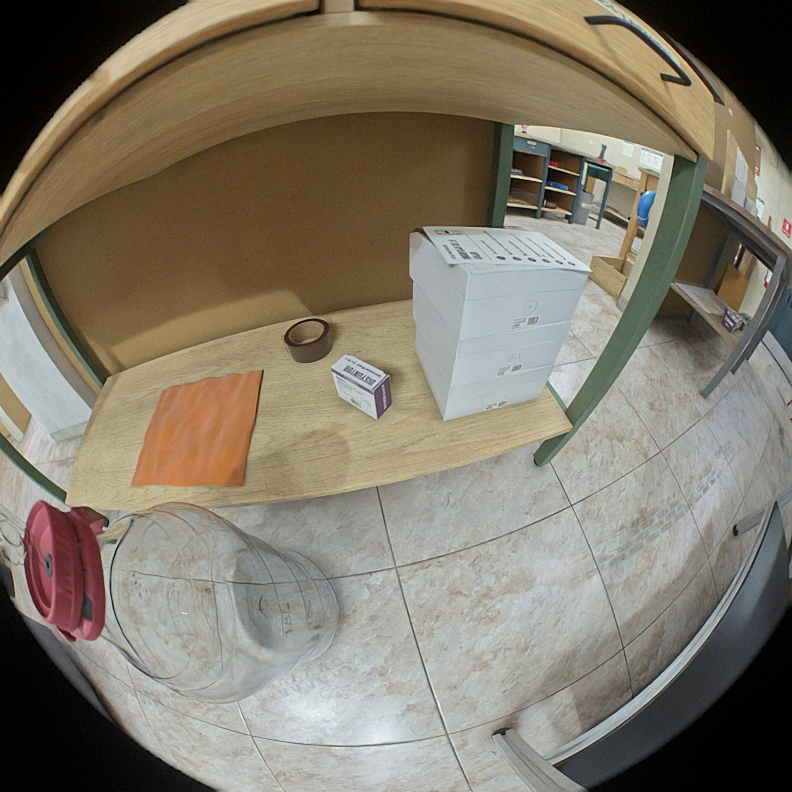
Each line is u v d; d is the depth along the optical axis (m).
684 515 0.456
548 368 0.444
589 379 0.406
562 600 0.403
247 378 0.552
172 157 0.223
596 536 0.486
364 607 0.429
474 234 0.352
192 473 0.402
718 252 0.717
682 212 0.150
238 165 0.378
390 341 0.626
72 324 0.412
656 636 0.256
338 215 0.541
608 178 1.846
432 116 0.392
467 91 0.179
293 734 0.189
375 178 0.492
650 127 0.088
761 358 0.976
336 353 0.604
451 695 0.288
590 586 0.409
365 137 0.412
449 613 0.417
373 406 0.460
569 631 0.349
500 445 0.448
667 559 0.392
